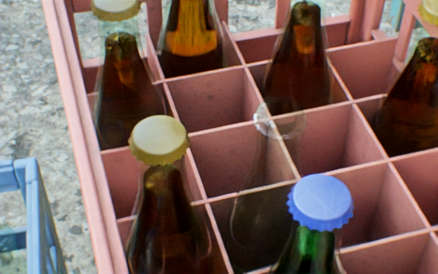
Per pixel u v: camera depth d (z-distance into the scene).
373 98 0.571
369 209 0.564
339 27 0.694
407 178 0.548
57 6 0.387
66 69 0.347
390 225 0.544
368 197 0.551
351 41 0.705
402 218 0.520
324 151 0.601
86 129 0.325
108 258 0.273
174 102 0.601
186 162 0.542
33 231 0.611
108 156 0.530
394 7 0.743
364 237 0.592
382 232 0.561
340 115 0.574
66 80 0.341
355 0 0.670
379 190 0.549
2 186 0.682
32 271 0.588
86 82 0.653
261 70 0.604
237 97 0.619
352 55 0.623
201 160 0.564
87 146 0.317
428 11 0.470
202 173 0.576
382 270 0.502
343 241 0.587
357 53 0.623
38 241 0.604
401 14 0.736
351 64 0.631
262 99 0.570
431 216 0.599
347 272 0.490
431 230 0.483
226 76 0.597
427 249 0.492
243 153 0.573
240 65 0.606
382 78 0.656
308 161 0.605
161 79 0.585
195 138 0.544
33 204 0.630
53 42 0.361
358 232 0.584
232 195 0.501
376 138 0.542
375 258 0.487
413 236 0.481
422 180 0.556
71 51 0.362
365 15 0.679
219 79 0.598
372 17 0.667
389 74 0.666
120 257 0.278
